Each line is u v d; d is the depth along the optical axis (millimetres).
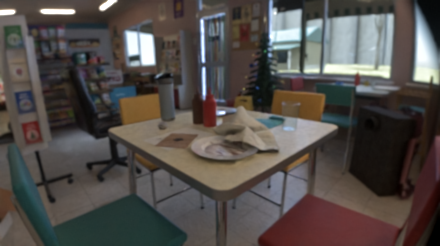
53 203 1766
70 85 1814
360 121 1848
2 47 1472
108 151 2884
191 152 771
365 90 2170
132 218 851
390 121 1488
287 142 824
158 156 750
